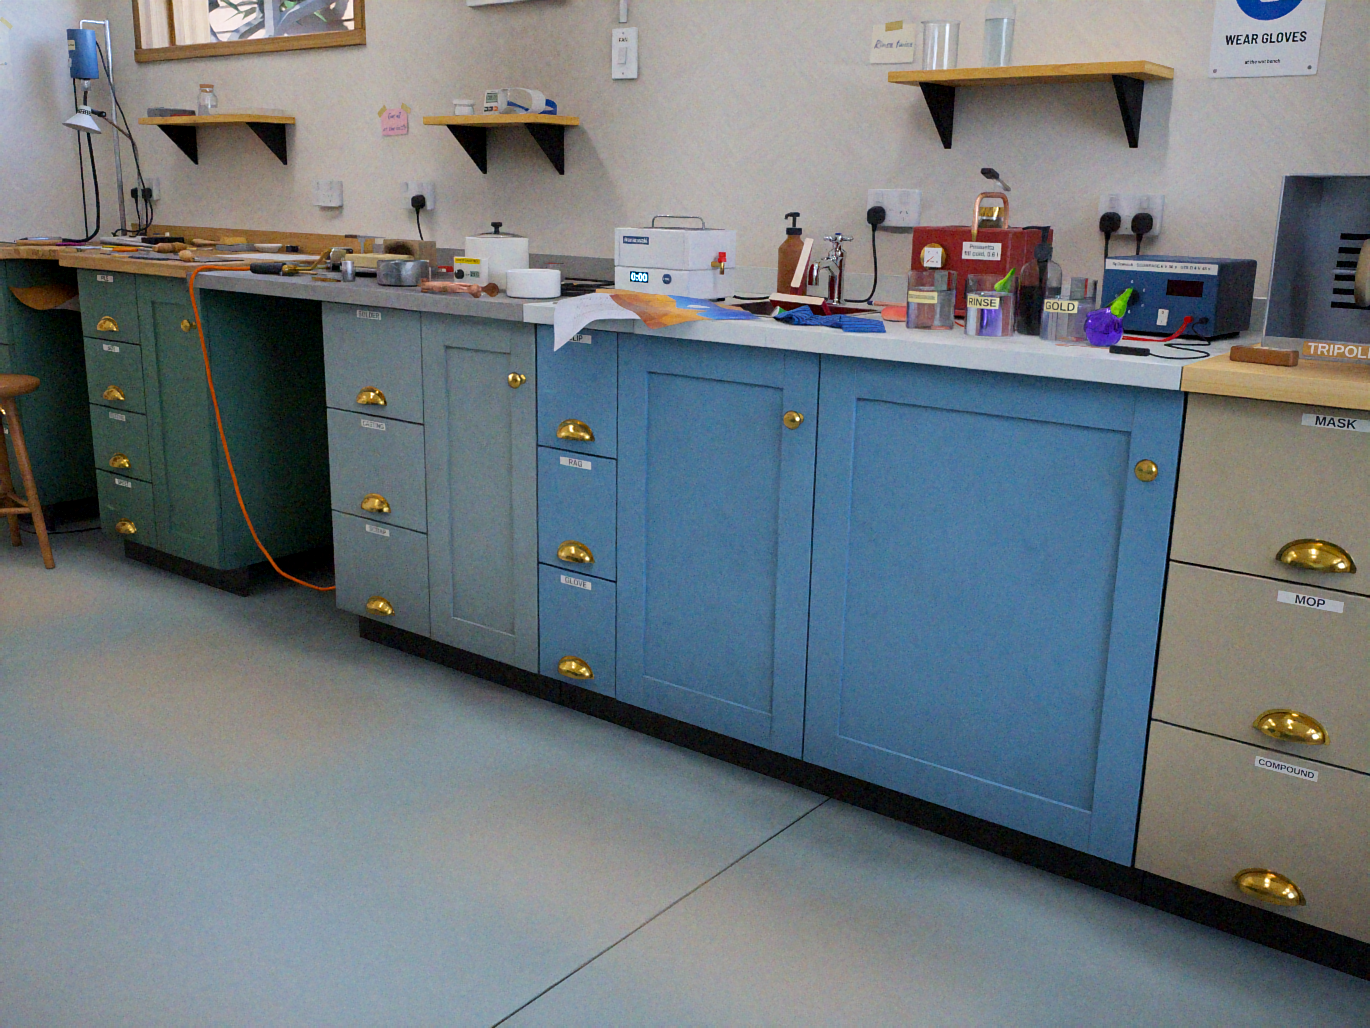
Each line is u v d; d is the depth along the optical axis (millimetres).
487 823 2338
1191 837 1969
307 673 3037
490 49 3334
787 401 2276
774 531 2355
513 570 2801
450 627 2954
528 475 2708
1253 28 2236
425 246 3317
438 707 2853
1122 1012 1830
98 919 2011
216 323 3376
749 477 2367
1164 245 2395
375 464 3013
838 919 2051
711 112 2954
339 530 3144
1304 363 1865
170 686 2943
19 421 3734
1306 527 1787
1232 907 2021
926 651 2205
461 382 2794
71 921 2004
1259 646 1855
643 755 2631
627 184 3141
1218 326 2126
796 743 2402
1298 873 1880
